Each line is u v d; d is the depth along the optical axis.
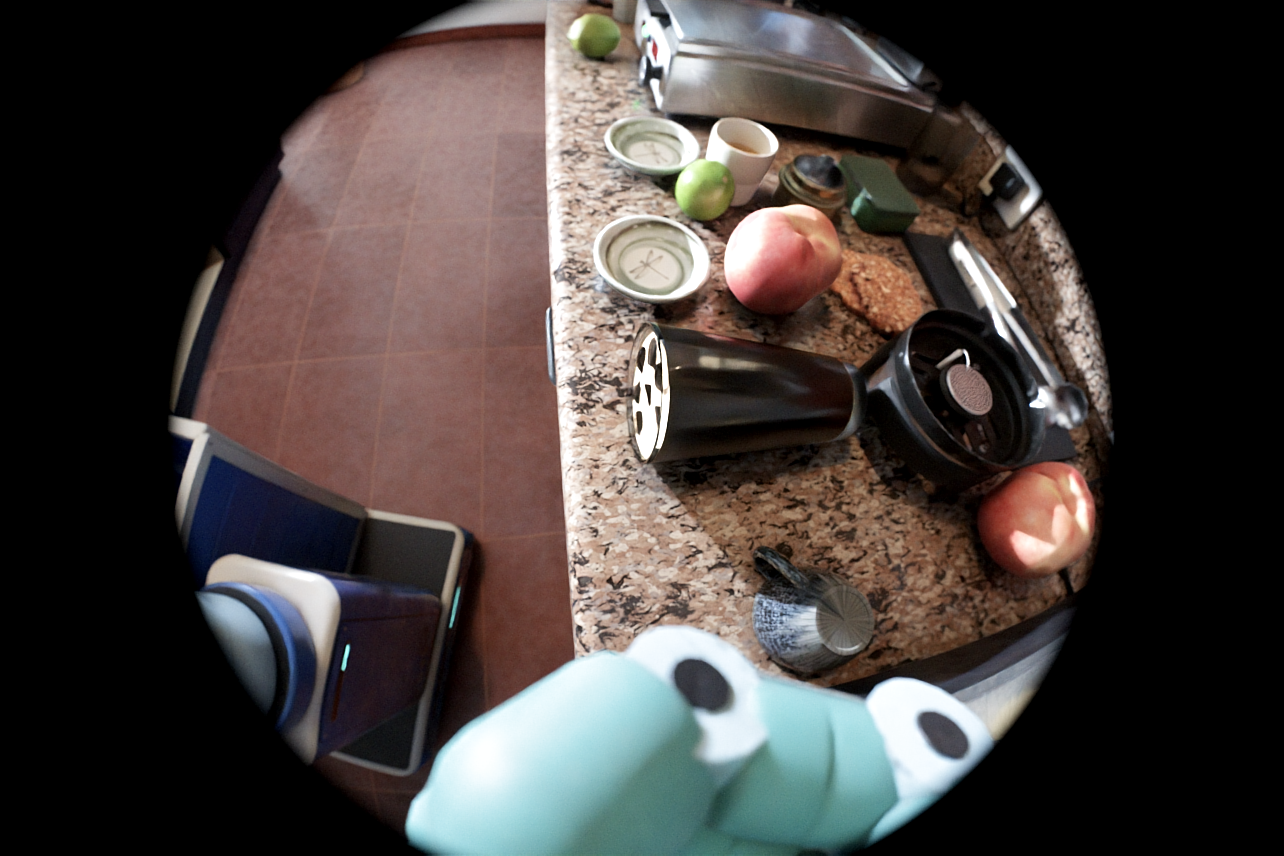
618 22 0.557
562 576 1.089
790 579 0.231
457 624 0.944
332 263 1.365
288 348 1.220
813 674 0.248
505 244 1.491
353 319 1.291
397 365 1.251
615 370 0.311
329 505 0.754
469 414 1.224
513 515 1.131
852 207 0.423
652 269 0.343
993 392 0.304
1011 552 0.252
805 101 0.428
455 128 1.732
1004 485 0.267
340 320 1.283
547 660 1.007
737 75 0.397
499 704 0.952
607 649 0.239
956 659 0.222
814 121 0.453
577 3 0.583
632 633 0.244
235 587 0.393
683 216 0.386
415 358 1.268
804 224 0.297
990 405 0.264
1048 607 0.285
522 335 1.351
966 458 0.240
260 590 0.408
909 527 0.295
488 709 0.944
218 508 0.480
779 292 0.296
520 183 1.629
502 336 1.340
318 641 0.431
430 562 0.890
